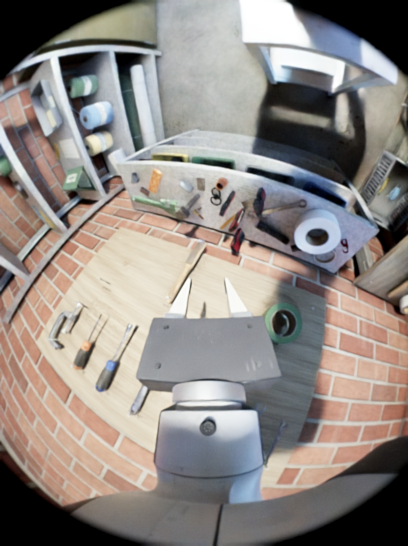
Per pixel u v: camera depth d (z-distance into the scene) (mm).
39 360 355
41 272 576
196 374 121
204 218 645
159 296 489
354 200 463
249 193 464
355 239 391
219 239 659
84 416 284
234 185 462
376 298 493
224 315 457
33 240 660
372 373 329
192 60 473
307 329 423
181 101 771
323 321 433
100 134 664
